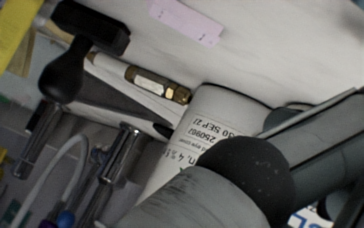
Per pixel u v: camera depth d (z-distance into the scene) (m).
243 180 0.153
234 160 0.155
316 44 0.353
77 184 1.263
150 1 0.408
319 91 0.426
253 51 0.416
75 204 1.116
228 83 0.520
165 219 0.145
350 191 0.228
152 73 0.615
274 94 0.485
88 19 0.505
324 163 0.162
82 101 1.076
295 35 0.356
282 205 0.156
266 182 0.155
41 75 0.504
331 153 0.162
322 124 0.169
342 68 0.368
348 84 0.387
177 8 0.397
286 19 0.341
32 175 1.437
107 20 0.505
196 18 0.398
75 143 1.224
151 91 0.611
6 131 1.682
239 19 0.375
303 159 0.161
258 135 0.168
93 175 1.119
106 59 0.629
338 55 0.353
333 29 0.324
